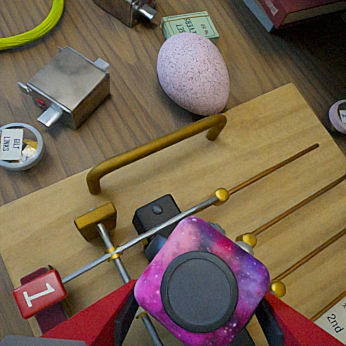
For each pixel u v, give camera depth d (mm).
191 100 248
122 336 79
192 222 89
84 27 293
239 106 275
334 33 364
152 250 94
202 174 244
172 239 89
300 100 292
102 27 298
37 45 276
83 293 198
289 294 226
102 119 265
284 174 260
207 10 334
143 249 215
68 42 284
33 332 187
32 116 253
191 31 303
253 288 82
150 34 307
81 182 222
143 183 232
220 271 79
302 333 70
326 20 369
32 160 217
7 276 210
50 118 237
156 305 85
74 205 216
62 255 203
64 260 203
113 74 282
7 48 263
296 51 341
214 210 236
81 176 224
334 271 240
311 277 234
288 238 241
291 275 231
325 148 279
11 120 248
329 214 256
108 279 204
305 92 323
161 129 273
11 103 253
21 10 285
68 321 71
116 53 291
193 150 250
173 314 78
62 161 245
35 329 186
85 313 76
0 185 229
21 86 239
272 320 81
